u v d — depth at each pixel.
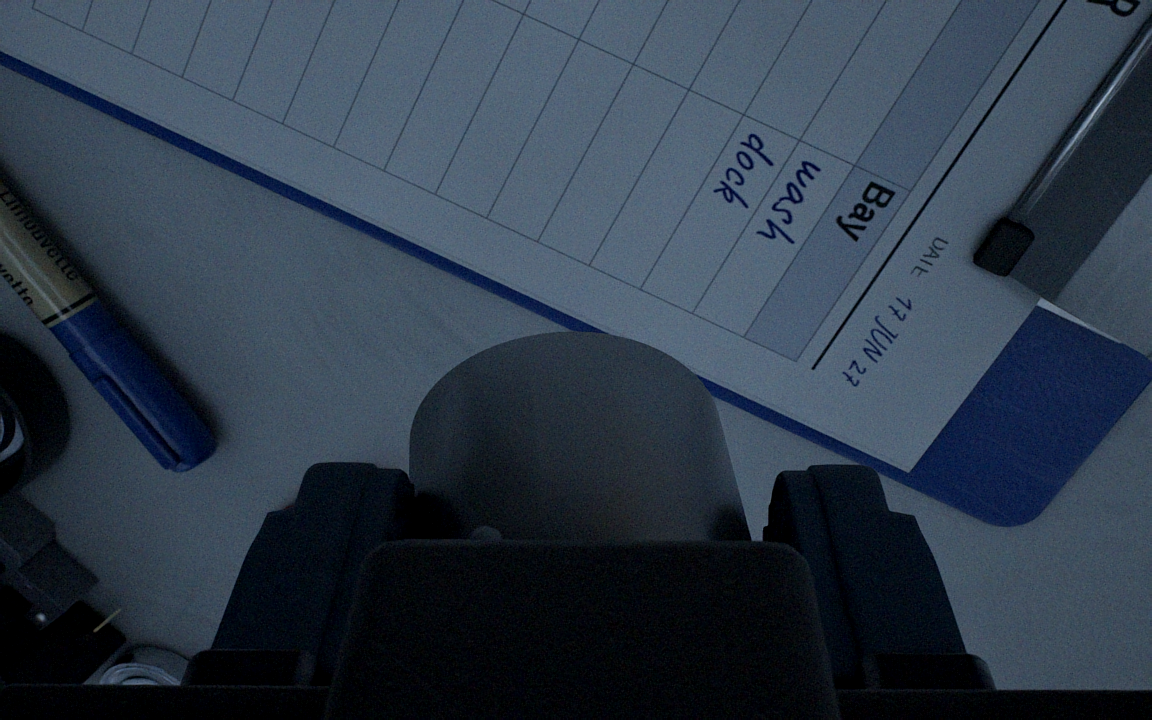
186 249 0.457
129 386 0.463
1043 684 0.452
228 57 0.421
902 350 0.412
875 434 0.424
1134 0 0.360
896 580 0.164
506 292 0.434
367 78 0.414
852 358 0.416
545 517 0.178
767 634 0.110
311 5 0.409
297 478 0.484
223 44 0.420
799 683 0.105
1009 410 0.413
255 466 0.486
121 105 0.436
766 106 0.392
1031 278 0.388
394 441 0.469
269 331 0.462
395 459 0.472
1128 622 0.436
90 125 0.446
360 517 0.177
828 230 0.402
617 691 0.104
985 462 0.422
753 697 0.104
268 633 0.156
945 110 0.381
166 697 0.137
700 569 0.117
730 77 0.391
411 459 0.210
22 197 0.463
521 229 0.423
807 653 0.109
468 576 0.117
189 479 0.494
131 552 0.513
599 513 0.178
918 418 0.419
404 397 0.461
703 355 0.426
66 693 0.137
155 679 0.523
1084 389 0.406
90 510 0.510
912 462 0.425
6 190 0.455
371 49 0.410
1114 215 0.372
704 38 0.388
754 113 0.393
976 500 0.427
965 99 0.379
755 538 0.453
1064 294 0.383
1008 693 0.137
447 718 0.102
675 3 0.386
